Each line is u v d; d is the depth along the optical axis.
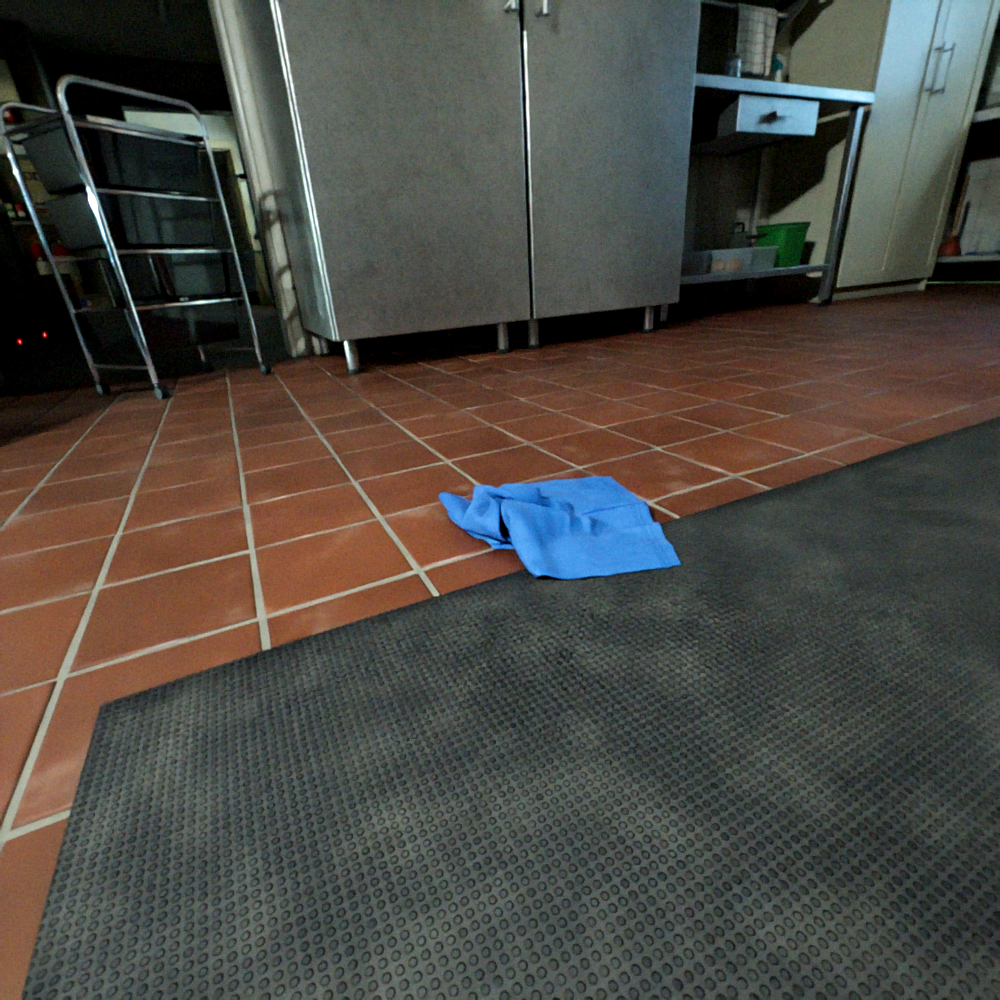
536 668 0.399
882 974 0.219
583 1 1.573
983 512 0.579
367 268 1.559
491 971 0.228
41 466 0.995
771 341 1.808
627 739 0.335
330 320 1.614
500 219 1.685
